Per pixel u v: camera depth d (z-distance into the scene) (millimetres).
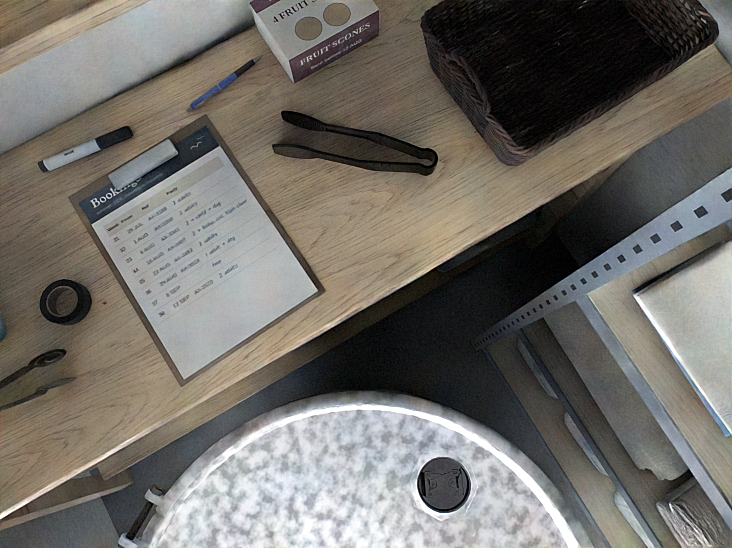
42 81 750
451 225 785
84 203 794
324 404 747
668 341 732
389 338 1632
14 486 716
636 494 1062
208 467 733
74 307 746
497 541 732
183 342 749
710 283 745
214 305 760
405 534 735
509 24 848
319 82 836
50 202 800
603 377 1018
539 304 955
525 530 734
